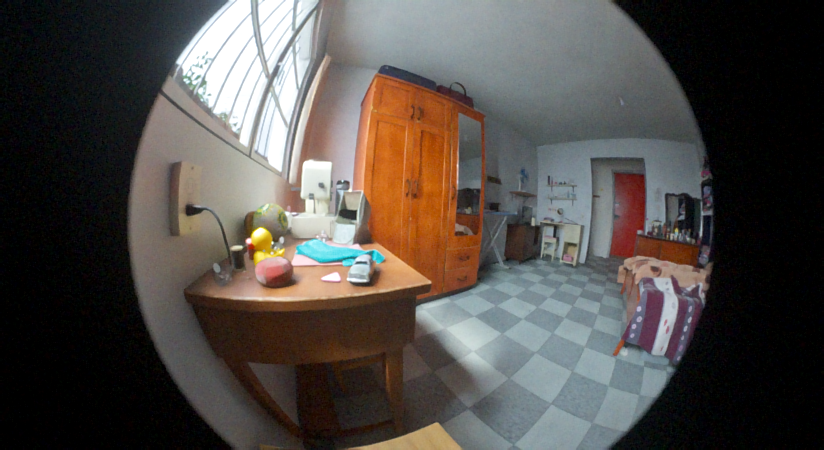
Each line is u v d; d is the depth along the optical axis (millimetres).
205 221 186
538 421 316
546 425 273
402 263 389
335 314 234
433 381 682
